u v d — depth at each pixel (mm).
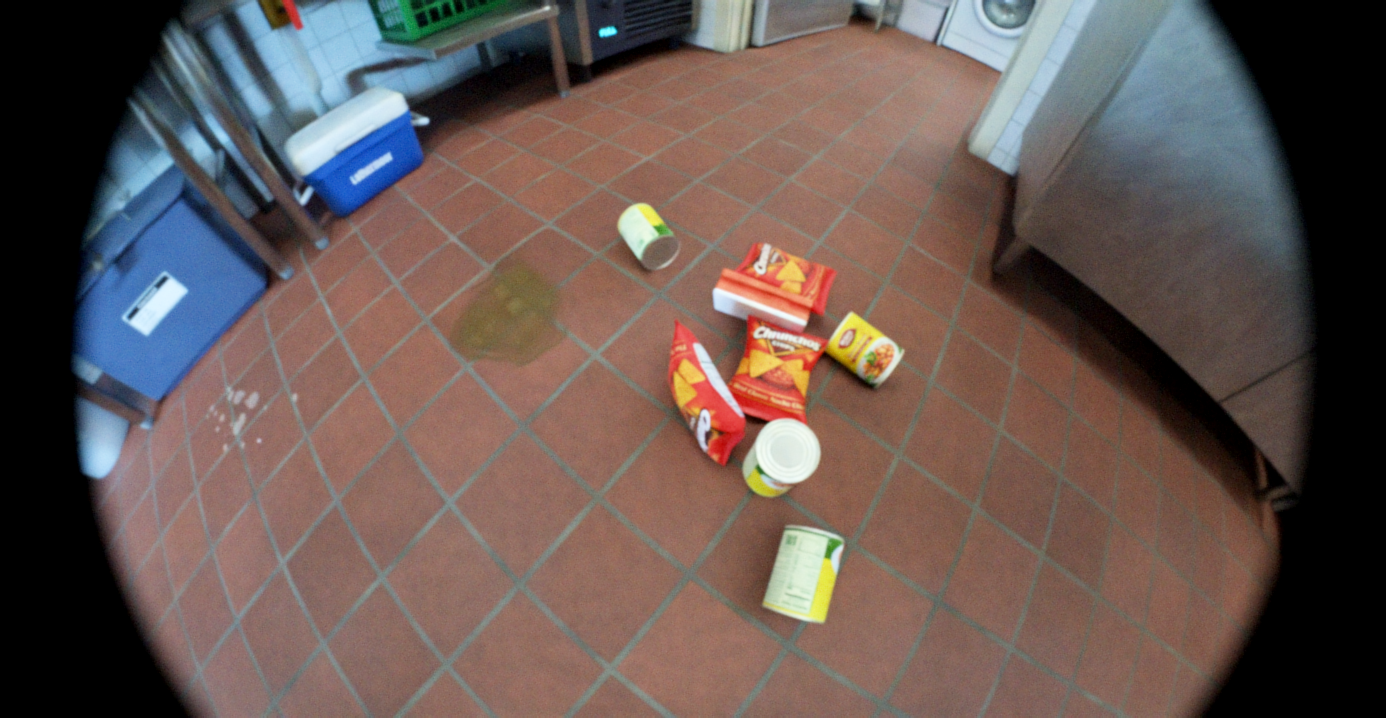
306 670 313
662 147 914
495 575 427
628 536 467
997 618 402
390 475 480
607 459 518
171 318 448
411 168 862
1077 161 420
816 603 369
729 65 1262
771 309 573
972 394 587
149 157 451
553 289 665
